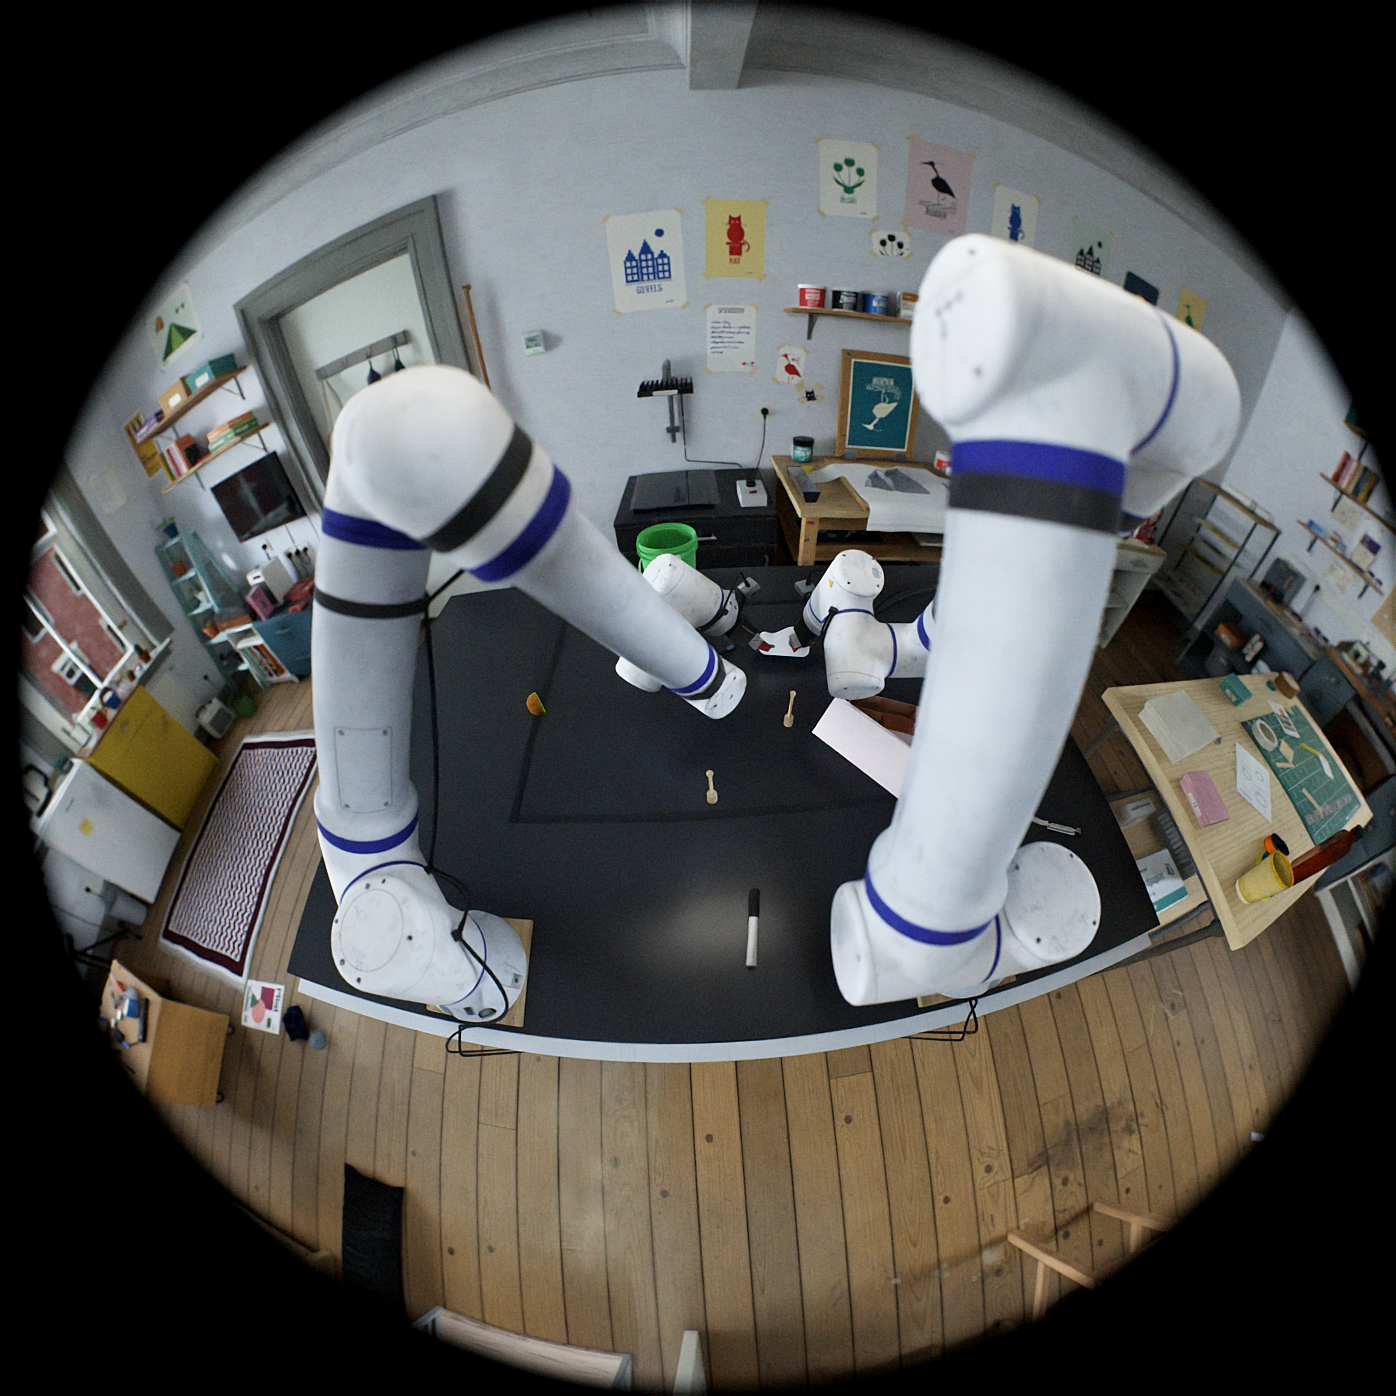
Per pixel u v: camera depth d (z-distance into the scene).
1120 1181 0.508
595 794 0.853
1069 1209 0.509
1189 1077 0.658
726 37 0.353
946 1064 0.954
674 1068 1.016
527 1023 0.554
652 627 0.507
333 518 0.293
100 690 0.956
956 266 0.161
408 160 0.638
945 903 0.343
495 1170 0.742
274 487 1.498
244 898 1.211
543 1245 0.589
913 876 0.359
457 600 1.363
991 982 0.536
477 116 0.579
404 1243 0.484
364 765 0.410
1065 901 0.388
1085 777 0.814
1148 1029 0.844
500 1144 0.805
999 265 0.133
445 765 0.901
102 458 0.776
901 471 1.716
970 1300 0.379
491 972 0.477
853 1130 0.856
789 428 1.788
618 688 1.048
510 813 0.822
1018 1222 0.535
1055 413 0.171
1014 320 0.144
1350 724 0.898
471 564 0.311
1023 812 0.290
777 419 1.753
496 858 0.754
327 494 0.290
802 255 1.185
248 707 1.967
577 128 0.714
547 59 0.429
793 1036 0.547
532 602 1.318
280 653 1.990
